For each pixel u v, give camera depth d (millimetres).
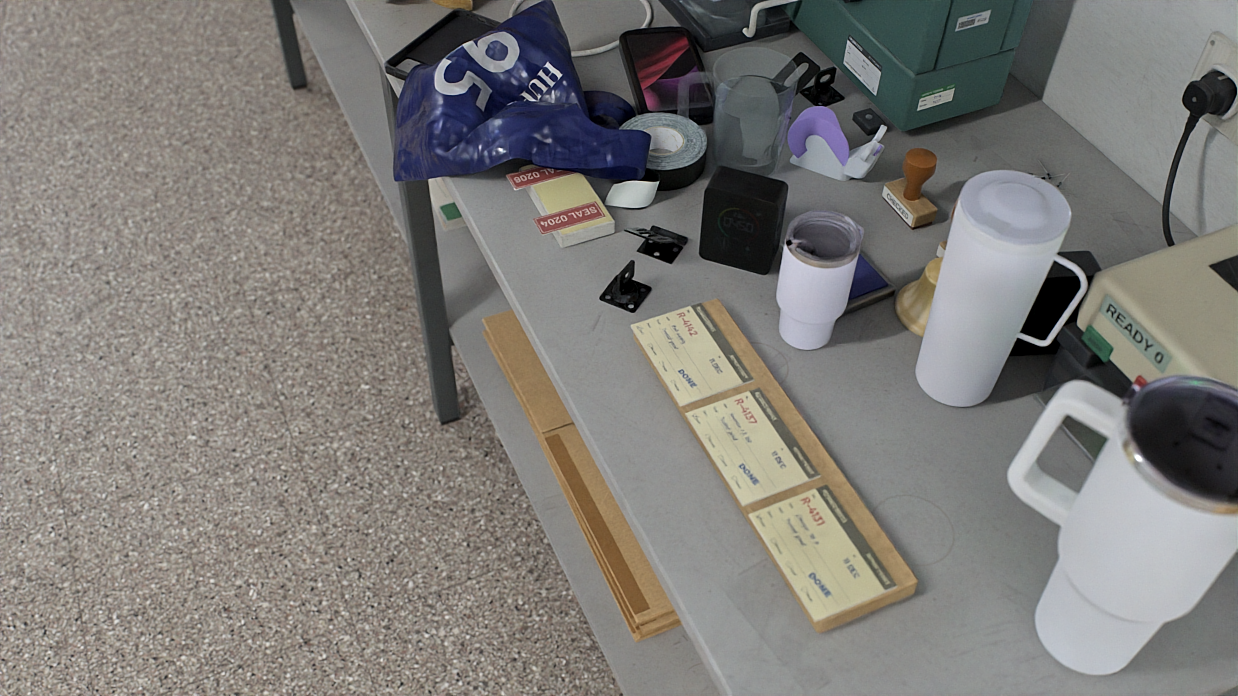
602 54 1414
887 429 1030
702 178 1259
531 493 1761
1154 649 890
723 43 1422
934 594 918
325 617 1890
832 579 900
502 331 1925
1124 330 920
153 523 2005
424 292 1901
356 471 2088
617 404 1043
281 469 2087
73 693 1794
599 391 1053
